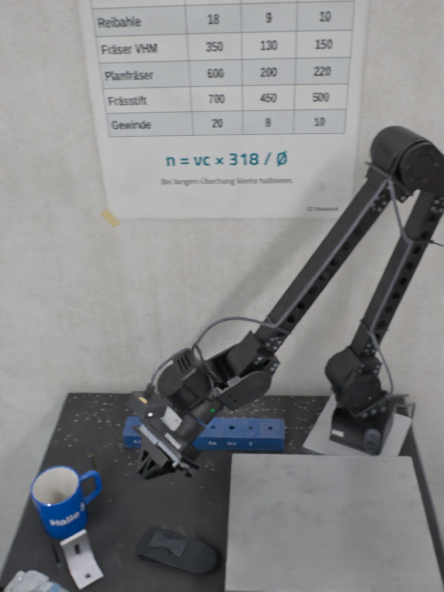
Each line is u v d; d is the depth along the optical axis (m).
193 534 0.996
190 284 1.126
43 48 0.899
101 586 0.926
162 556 0.941
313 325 1.163
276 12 0.851
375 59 0.880
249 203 1.023
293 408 1.227
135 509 1.041
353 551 0.860
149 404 0.856
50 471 1.001
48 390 1.306
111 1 0.855
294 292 0.900
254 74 0.902
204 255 1.089
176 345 1.212
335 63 0.885
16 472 1.473
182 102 0.932
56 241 1.091
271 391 1.267
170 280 1.124
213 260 1.093
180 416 0.936
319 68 0.891
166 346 1.215
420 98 0.907
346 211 0.870
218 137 0.961
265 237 1.060
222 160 0.983
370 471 0.976
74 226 1.071
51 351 1.241
